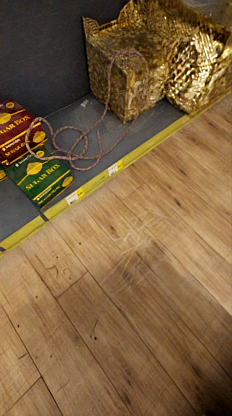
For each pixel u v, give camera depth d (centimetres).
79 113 75.5
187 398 53.9
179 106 77.1
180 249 70.3
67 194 61.0
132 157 70.7
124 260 67.6
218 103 103.3
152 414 52.2
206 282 66.2
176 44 64.0
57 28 56.3
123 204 76.2
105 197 77.0
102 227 71.9
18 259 65.6
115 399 52.9
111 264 66.8
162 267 67.4
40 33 54.4
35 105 67.6
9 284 62.4
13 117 54.1
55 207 59.2
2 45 50.8
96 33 63.5
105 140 70.7
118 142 70.7
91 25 62.0
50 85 66.2
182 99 77.2
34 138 56.4
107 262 67.0
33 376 53.8
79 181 63.2
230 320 62.0
